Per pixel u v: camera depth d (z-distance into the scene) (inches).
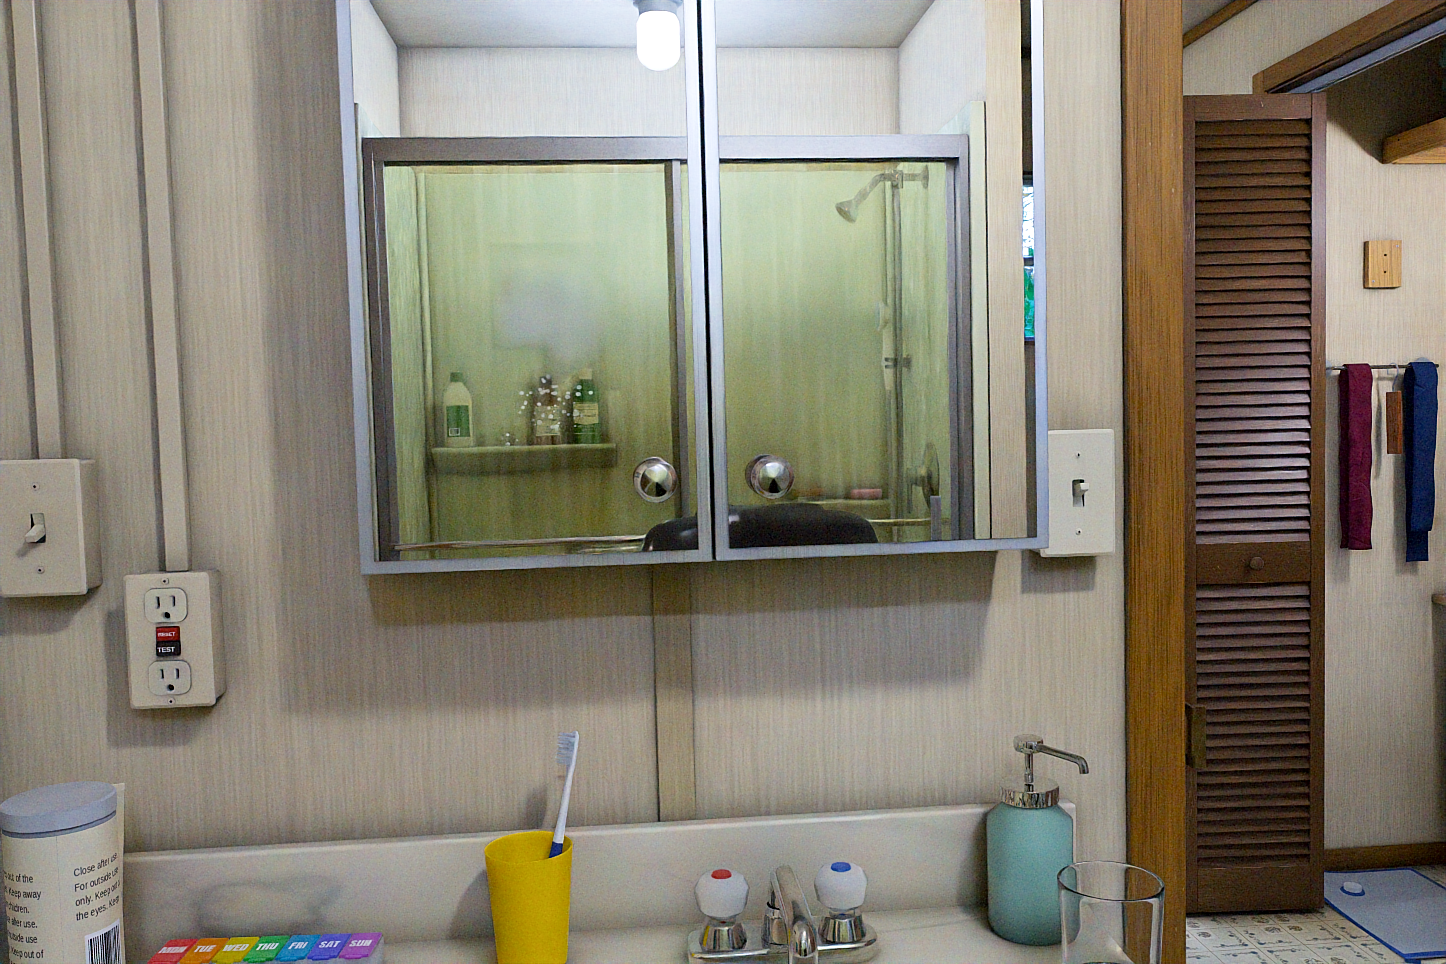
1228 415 113.56
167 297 40.41
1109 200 43.77
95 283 40.65
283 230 41.13
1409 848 127.40
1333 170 122.72
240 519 41.53
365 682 42.24
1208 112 111.75
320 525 41.79
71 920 34.56
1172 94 43.29
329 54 40.95
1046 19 43.18
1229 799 115.98
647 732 43.27
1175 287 43.70
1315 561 114.40
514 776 42.91
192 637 40.07
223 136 40.77
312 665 42.03
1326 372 123.58
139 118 40.49
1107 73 43.50
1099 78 43.48
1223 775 115.81
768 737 43.70
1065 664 44.60
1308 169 112.40
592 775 43.18
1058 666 44.58
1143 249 43.51
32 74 39.61
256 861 41.07
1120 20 43.44
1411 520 122.98
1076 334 43.93
